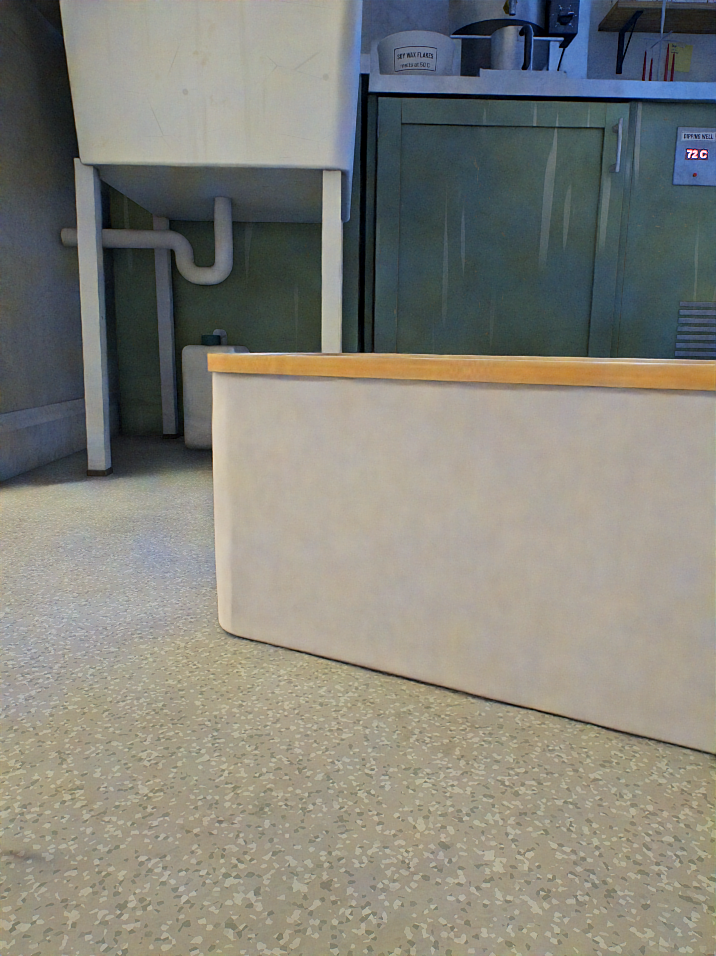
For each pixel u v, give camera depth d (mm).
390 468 464
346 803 354
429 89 1720
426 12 2273
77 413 1482
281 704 451
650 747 408
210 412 1493
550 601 427
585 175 1778
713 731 396
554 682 435
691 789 369
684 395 376
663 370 376
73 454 1444
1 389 1183
